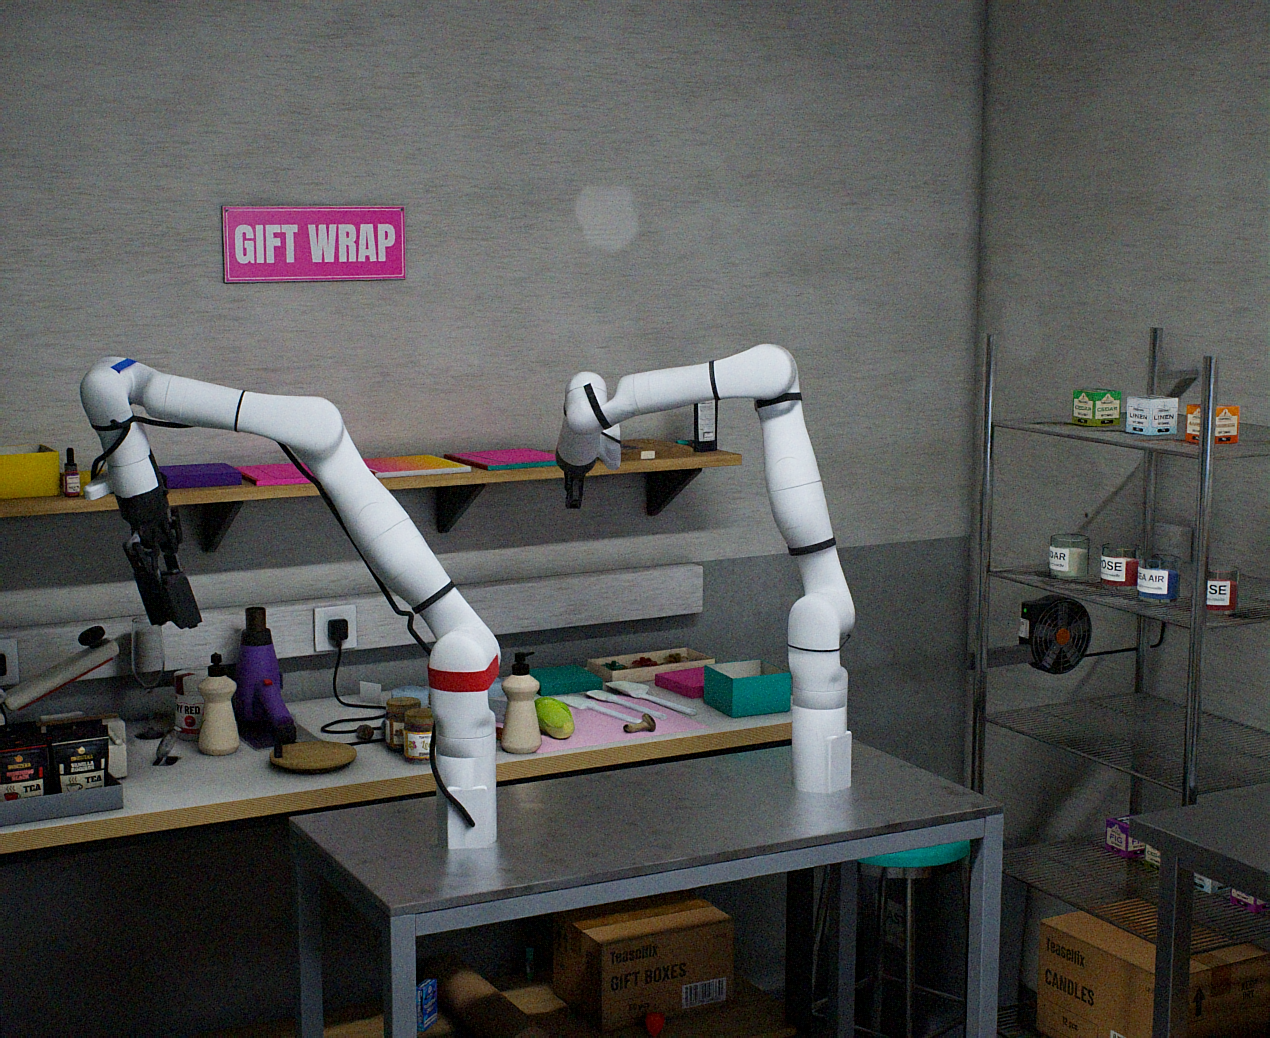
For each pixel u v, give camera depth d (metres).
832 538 3.383
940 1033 4.060
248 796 3.336
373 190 3.880
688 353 4.257
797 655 3.372
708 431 4.107
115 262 3.671
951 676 4.714
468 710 3.064
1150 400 3.538
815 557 3.390
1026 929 4.607
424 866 3.017
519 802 3.334
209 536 3.790
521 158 4.014
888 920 4.514
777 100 4.267
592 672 4.162
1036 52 4.340
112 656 3.535
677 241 4.205
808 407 4.418
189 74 3.683
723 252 4.261
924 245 4.498
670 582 4.257
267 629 3.763
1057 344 4.353
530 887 2.945
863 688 4.601
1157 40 4.013
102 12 3.595
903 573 4.605
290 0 3.750
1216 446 3.407
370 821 3.232
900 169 4.438
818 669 3.356
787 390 3.370
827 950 4.664
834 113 4.337
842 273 4.408
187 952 3.933
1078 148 4.245
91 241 3.646
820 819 3.246
